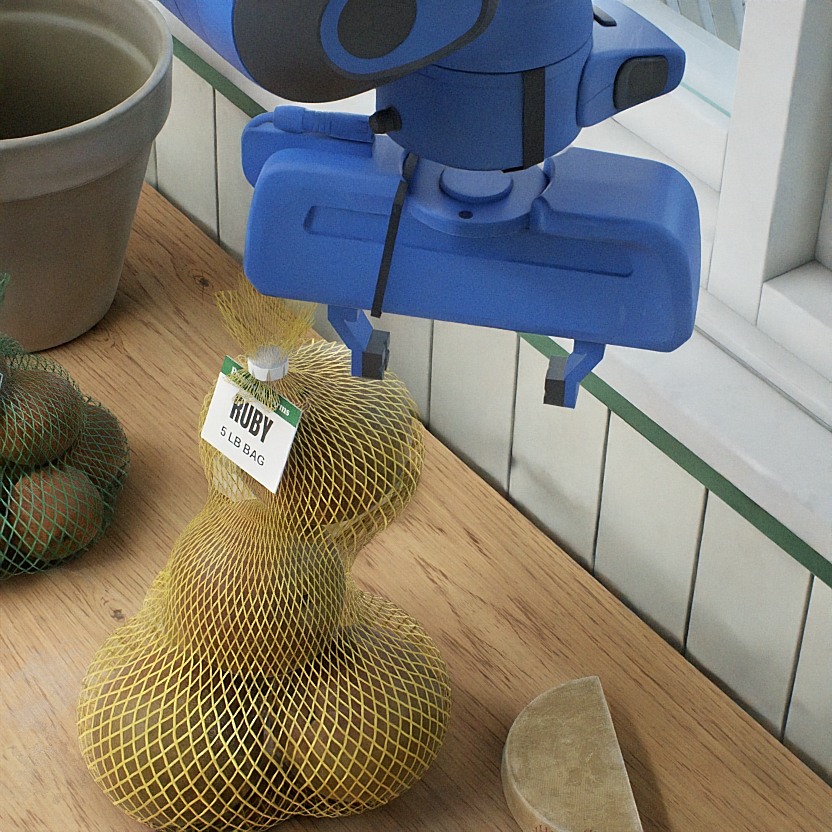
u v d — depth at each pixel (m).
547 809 1.336
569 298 1.019
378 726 1.310
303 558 1.287
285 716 1.297
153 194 1.850
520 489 1.685
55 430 1.486
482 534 1.556
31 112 1.746
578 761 1.364
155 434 1.625
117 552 1.532
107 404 1.649
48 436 1.485
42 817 1.358
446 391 1.720
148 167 1.996
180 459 1.605
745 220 1.412
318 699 1.320
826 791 1.392
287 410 1.224
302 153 1.011
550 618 1.497
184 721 1.292
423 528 1.559
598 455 1.584
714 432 1.381
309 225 1.025
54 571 1.516
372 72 0.868
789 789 1.392
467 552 1.542
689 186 1.015
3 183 1.532
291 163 1.006
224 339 1.710
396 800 1.376
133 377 1.673
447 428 1.740
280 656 1.290
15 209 1.561
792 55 1.322
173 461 1.604
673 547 1.550
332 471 1.261
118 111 1.548
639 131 1.536
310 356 1.270
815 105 1.356
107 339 1.706
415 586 1.516
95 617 1.485
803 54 1.323
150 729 1.290
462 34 0.882
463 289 1.027
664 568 1.568
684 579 1.553
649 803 1.380
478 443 1.710
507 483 1.700
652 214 0.984
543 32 0.925
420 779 1.389
